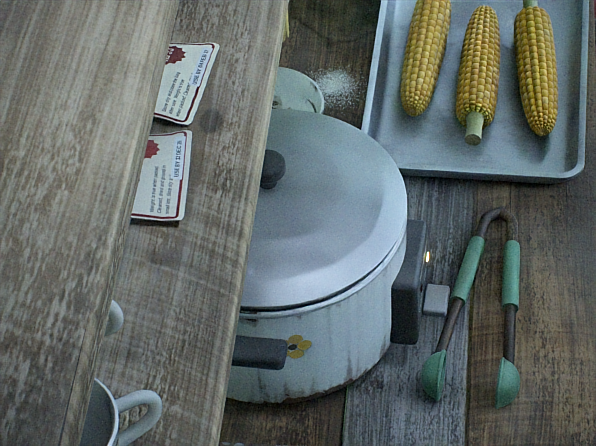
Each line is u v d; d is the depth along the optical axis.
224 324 1.071
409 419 1.676
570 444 1.651
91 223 0.719
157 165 1.154
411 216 1.860
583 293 1.780
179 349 1.058
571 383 1.701
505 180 1.884
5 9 0.815
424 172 1.885
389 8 2.068
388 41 2.043
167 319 1.075
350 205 1.615
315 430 1.669
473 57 1.961
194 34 1.260
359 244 1.591
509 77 2.003
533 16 2.005
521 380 1.705
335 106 1.981
